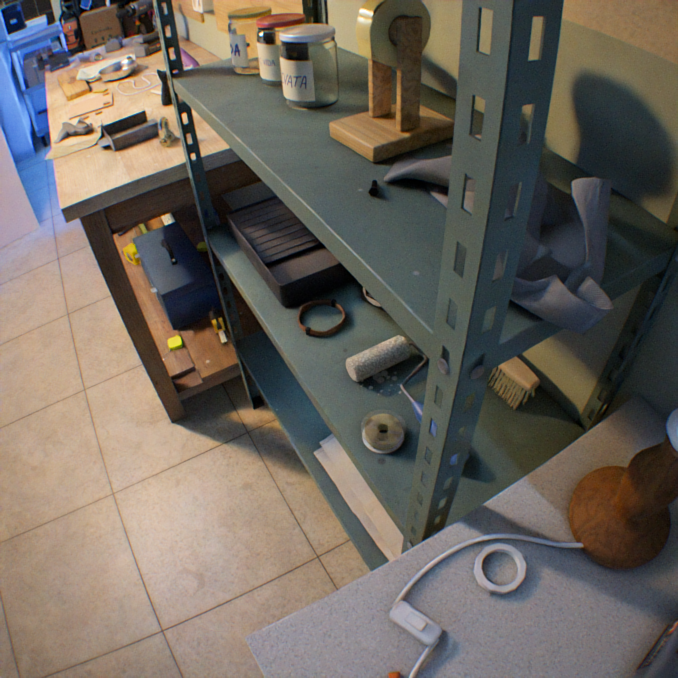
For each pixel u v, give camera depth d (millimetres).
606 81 513
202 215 1203
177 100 986
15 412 1736
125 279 1258
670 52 418
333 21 972
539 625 471
